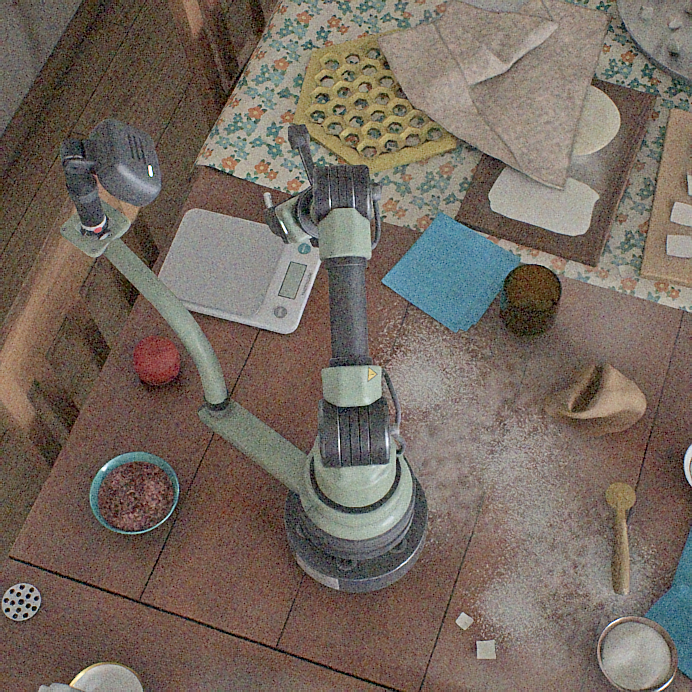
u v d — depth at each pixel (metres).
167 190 2.873
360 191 1.435
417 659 1.613
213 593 1.655
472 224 1.901
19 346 1.682
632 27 2.093
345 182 1.437
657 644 1.591
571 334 1.829
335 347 1.439
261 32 2.336
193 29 2.097
